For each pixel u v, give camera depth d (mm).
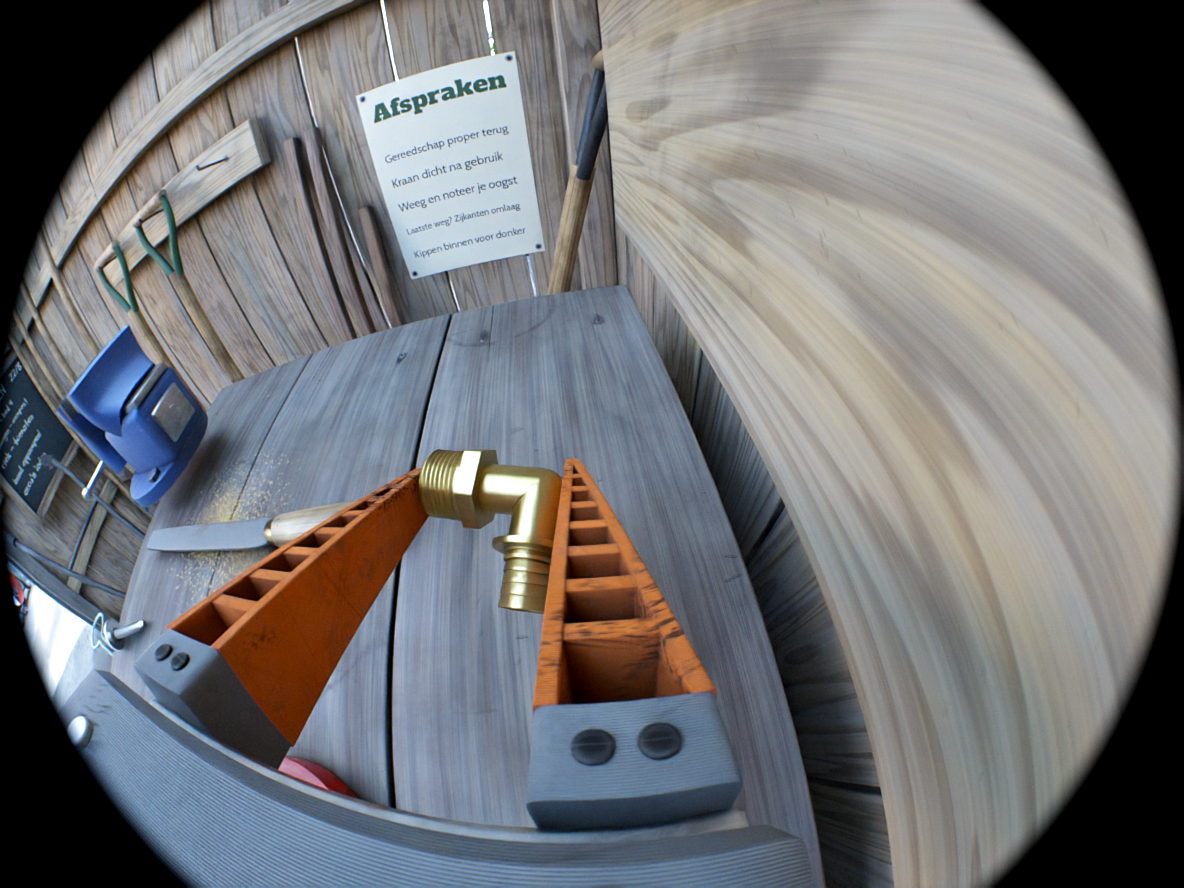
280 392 350
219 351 594
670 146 149
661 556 201
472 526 130
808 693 205
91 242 274
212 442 311
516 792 127
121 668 126
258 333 708
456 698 158
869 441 75
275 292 648
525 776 132
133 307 418
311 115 399
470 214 641
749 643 165
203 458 295
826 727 177
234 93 279
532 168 592
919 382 56
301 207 497
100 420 144
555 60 432
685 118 123
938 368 50
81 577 378
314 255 565
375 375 339
